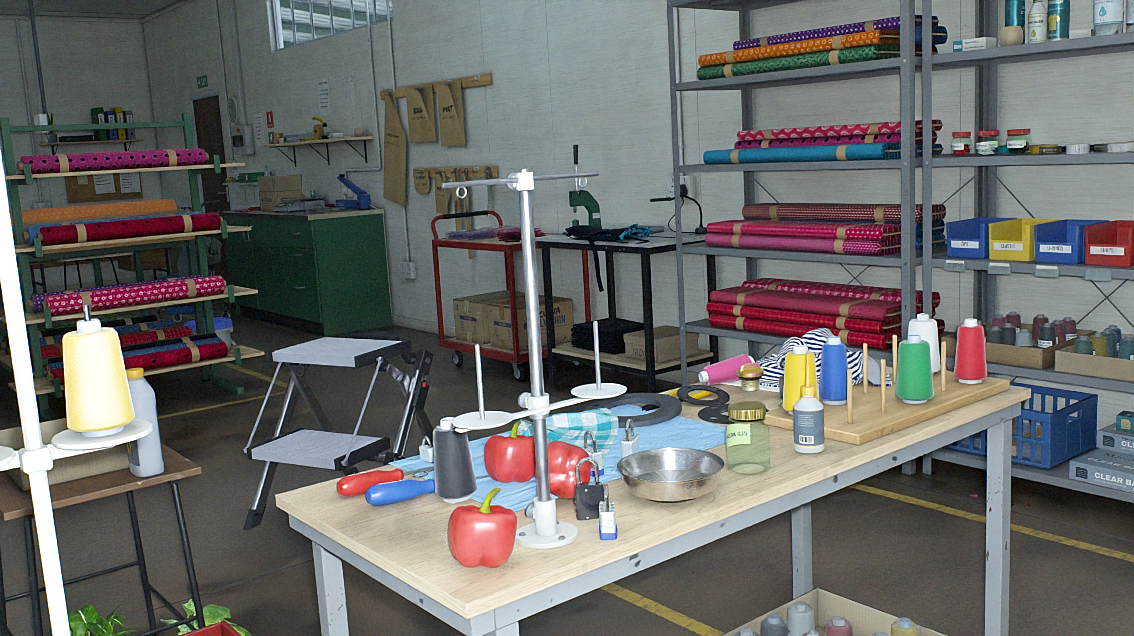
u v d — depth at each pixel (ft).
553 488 4.510
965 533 10.617
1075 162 10.543
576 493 4.349
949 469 12.631
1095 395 11.985
